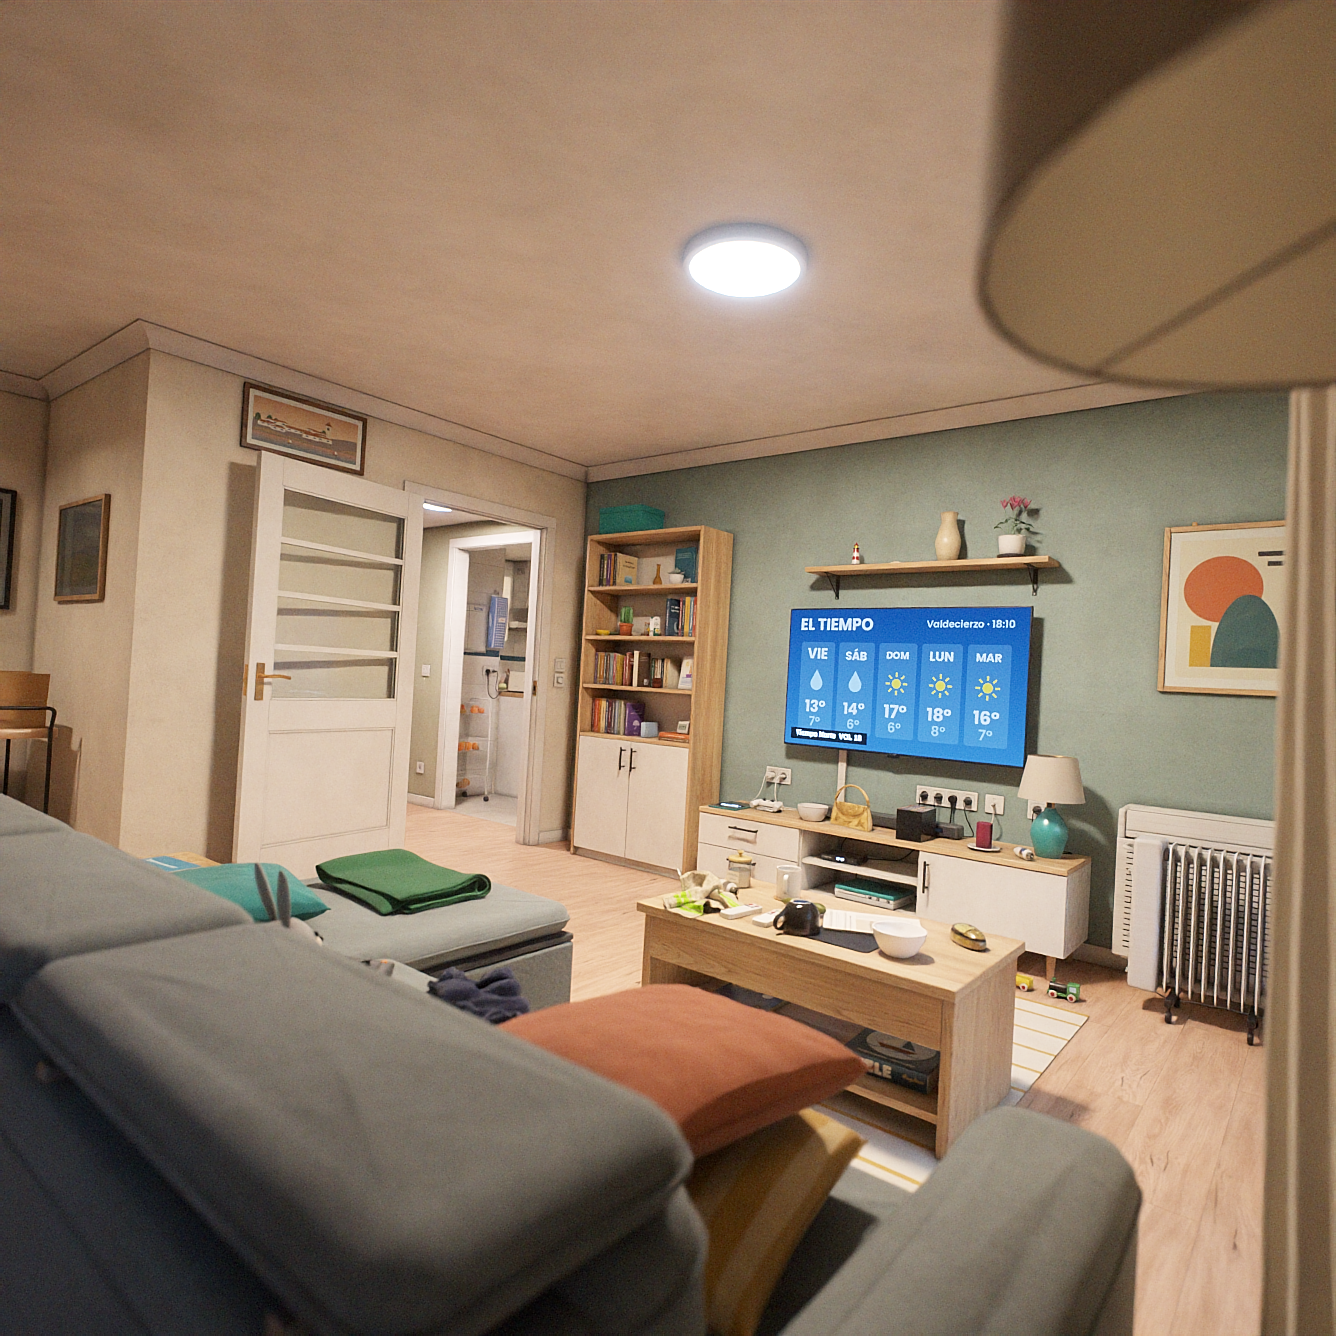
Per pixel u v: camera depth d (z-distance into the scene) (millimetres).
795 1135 1065
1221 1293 1595
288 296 3187
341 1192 520
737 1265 855
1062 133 287
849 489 4406
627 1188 577
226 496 3836
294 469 3875
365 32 1829
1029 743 3783
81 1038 740
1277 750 832
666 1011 1099
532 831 5353
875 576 4291
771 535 4699
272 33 1847
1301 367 494
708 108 2012
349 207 2538
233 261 2928
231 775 3897
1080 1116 2247
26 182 2498
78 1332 653
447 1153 564
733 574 4850
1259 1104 2371
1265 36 498
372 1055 680
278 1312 512
